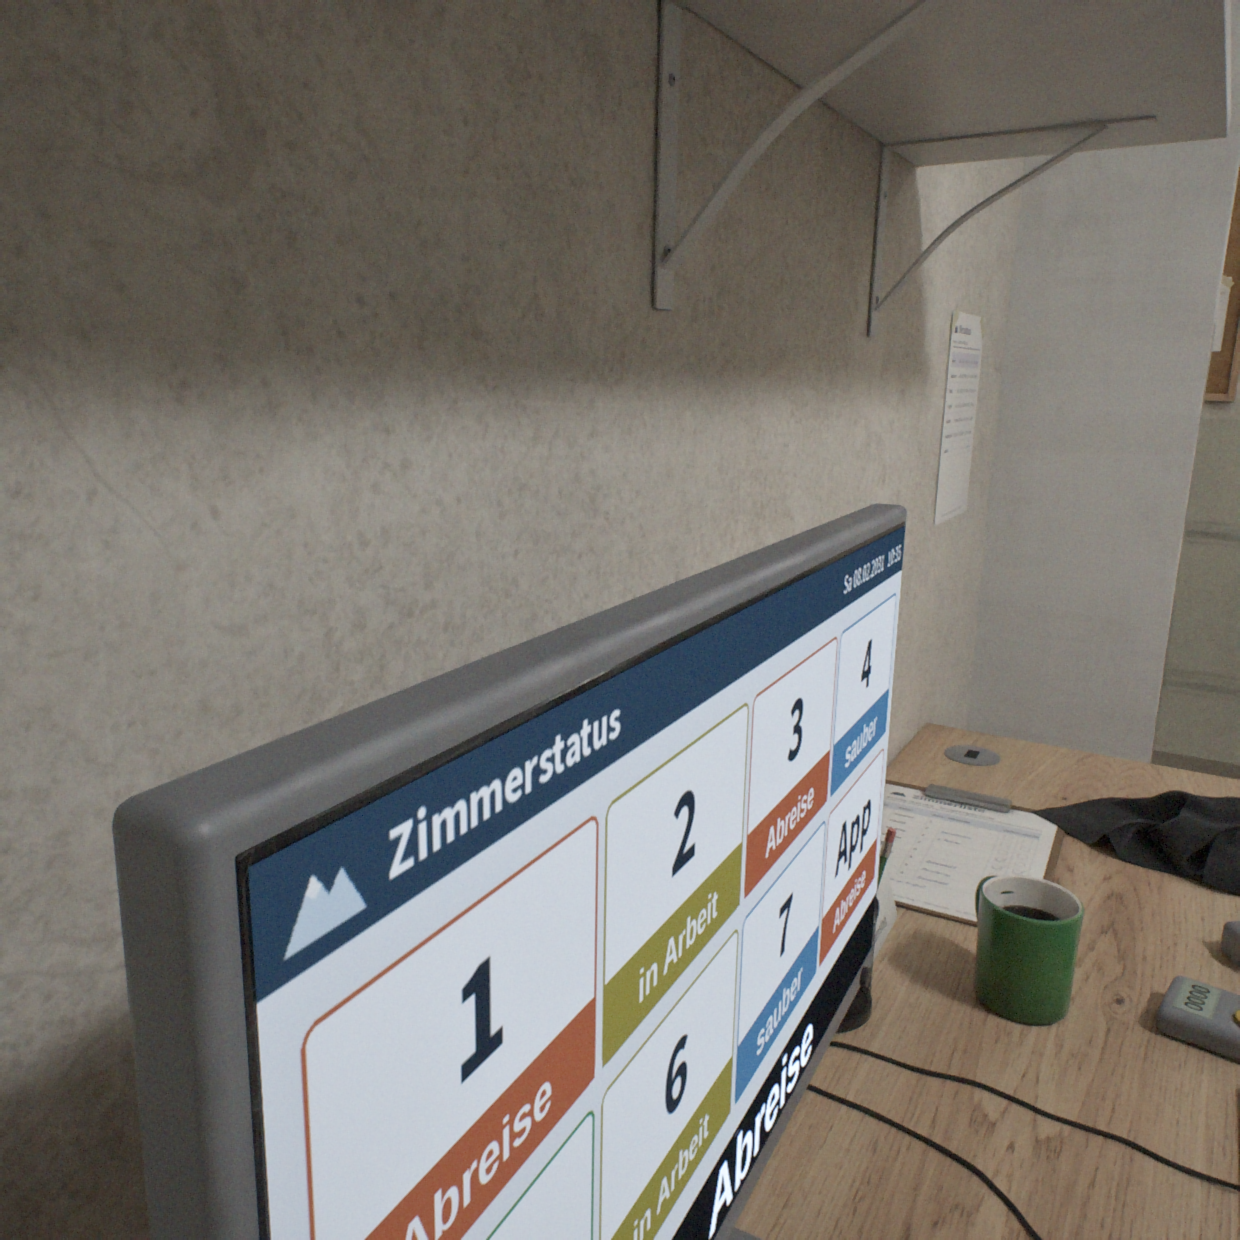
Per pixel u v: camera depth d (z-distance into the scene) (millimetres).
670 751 350
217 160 384
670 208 675
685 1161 413
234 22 383
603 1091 335
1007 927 827
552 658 282
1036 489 1754
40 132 328
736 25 694
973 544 1726
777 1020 508
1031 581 1785
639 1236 378
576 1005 310
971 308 1485
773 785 458
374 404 469
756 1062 485
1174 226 1585
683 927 380
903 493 1294
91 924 379
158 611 386
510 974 273
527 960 280
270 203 406
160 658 389
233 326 399
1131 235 1615
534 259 561
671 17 645
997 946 838
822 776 529
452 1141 258
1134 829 1157
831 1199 659
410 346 485
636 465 689
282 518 431
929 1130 720
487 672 267
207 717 411
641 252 659
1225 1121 737
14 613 340
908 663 1434
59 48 330
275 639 436
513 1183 289
